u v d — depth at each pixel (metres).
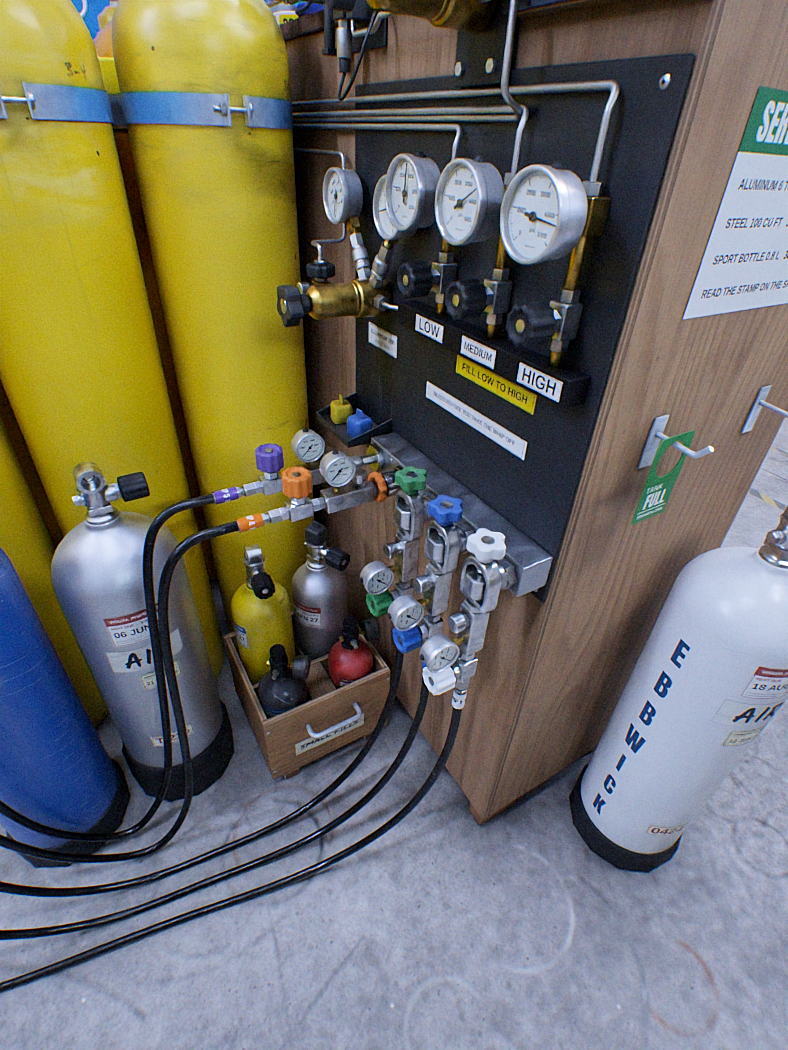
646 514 0.596
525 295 0.532
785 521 0.613
